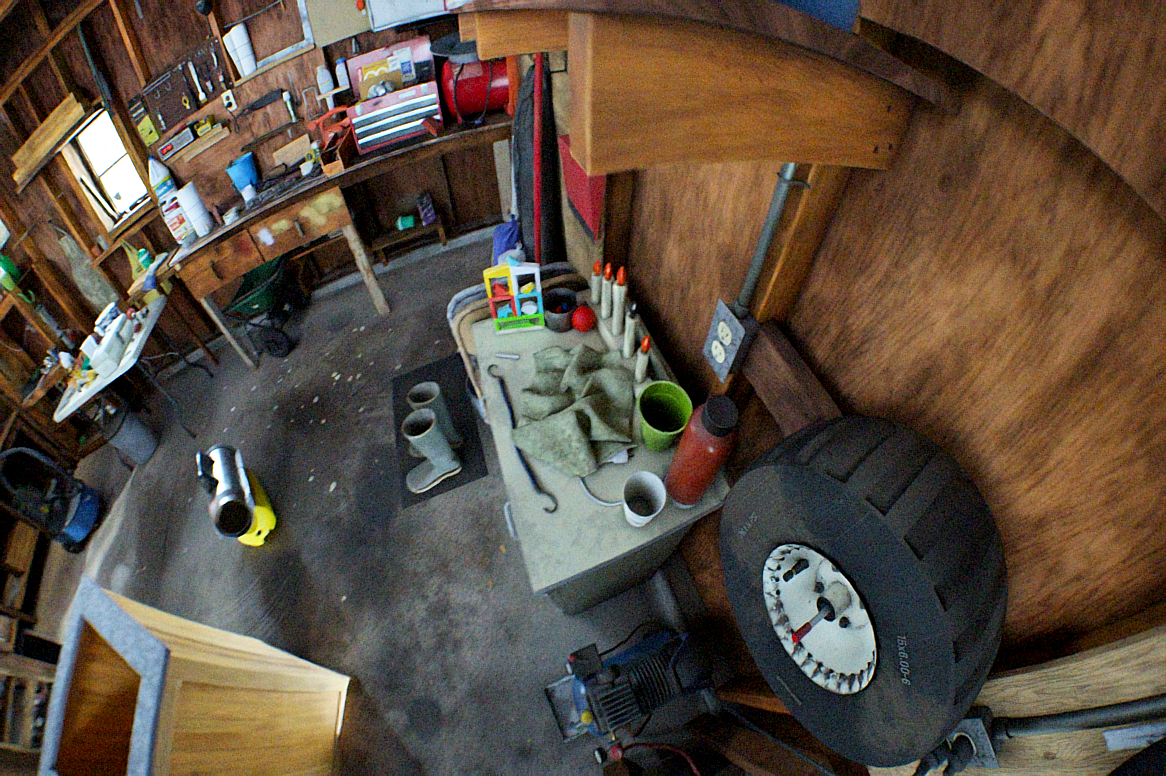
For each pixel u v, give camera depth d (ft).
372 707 3.269
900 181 0.961
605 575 2.757
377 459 5.230
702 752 2.945
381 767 2.866
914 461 0.813
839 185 1.189
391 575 4.265
